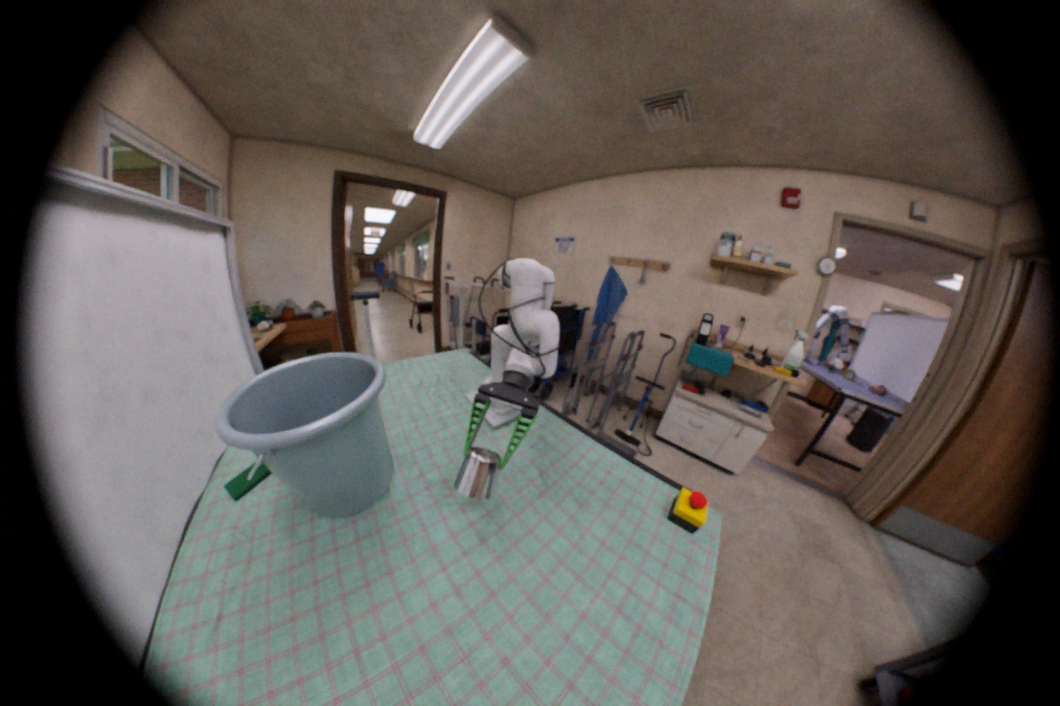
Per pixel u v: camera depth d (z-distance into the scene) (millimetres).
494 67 553
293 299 1219
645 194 1473
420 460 415
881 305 1057
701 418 1167
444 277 2150
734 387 1233
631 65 498
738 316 1164
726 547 590
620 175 1578
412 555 219
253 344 399
